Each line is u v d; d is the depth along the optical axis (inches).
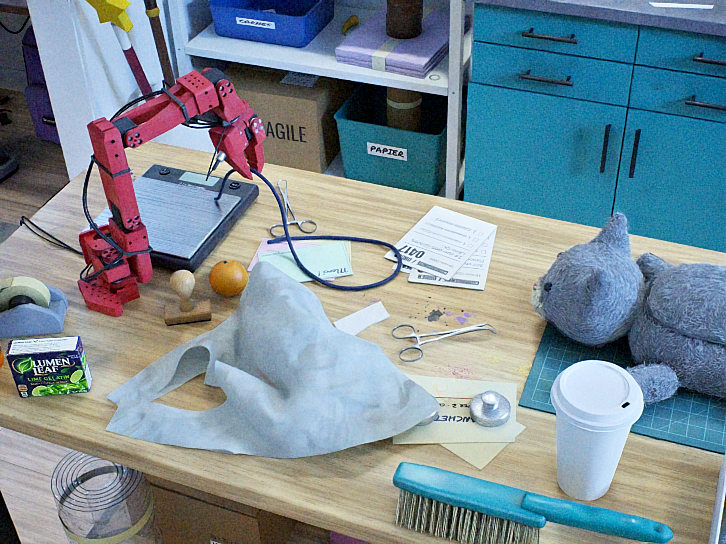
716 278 47.20
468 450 45.24
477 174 102.84
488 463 44.67
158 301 54.16
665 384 46.18
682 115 91.14
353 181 62.88
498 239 57.72
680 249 56.53
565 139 96.67
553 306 48.65
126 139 48.73
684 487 43.28
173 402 48.16
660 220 98.01
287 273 55.51
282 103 115.25
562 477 42.75
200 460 45.25
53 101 104.30
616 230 49.21
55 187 128.52
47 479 90.52
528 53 92.85
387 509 42.83
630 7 86.10
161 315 53.24
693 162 93.06
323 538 69.54
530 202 102.45
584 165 97.57
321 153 118.40
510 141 99.09
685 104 88.57
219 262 53.57
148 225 57.56
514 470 44.31
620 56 89.67
